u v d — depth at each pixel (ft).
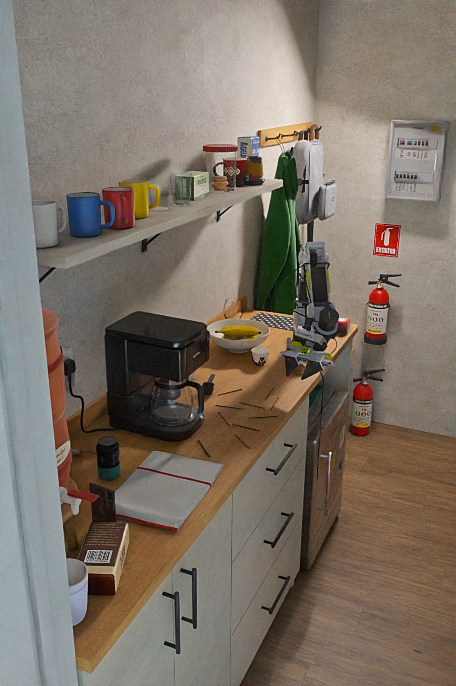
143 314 6.435
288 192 9.550
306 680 7.285
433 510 10.195
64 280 5.866
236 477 5.657
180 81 7.173
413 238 11.450
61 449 4.217
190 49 7.263
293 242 9.757
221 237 8.759
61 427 4.236
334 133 11.431
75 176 5.784
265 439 6.259
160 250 7.338
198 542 5.265
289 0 9.656
